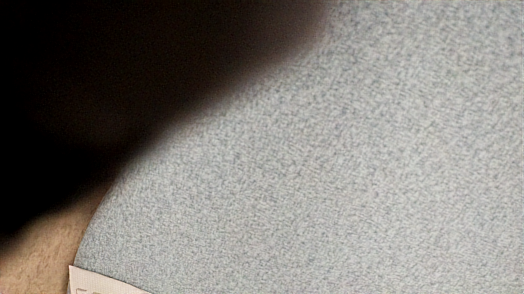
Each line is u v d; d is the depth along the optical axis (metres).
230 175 0.182
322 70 0.154
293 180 0.180
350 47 0.148
